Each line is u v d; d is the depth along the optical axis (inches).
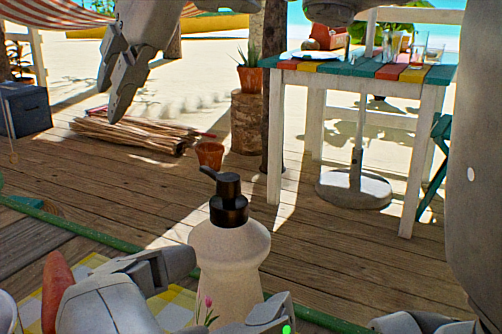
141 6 14.78
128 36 15.30
